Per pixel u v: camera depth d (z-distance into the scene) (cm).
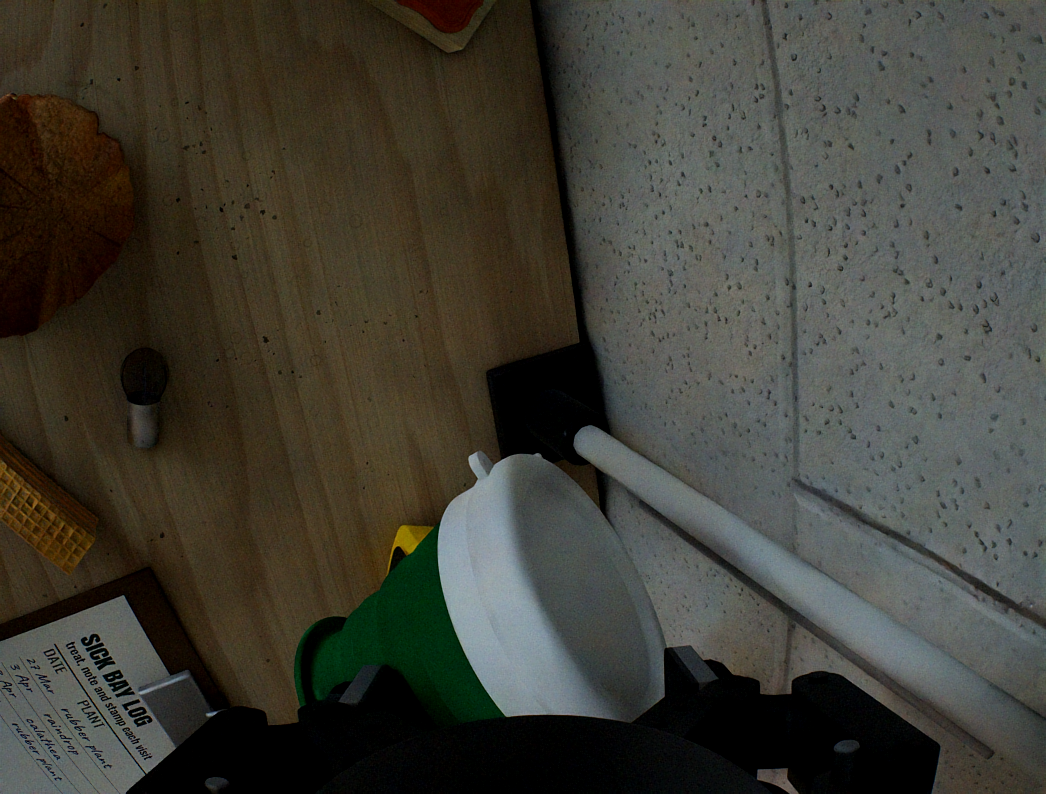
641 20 29.6
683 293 33.6
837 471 27.5
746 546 27.2
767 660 35.3
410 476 40.7
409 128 35.3
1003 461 19.9
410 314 38.1
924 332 21.8
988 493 20.8
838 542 28.4
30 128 25.4
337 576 40.6
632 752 7.5
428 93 35.2
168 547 36.2
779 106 24.5
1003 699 17.1
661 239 33.8
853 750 11.5
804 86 23.1
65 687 34.9
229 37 30.5
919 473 23.6
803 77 22.9
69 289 28.6
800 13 21.8
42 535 30.8
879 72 19.9
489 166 37.5
